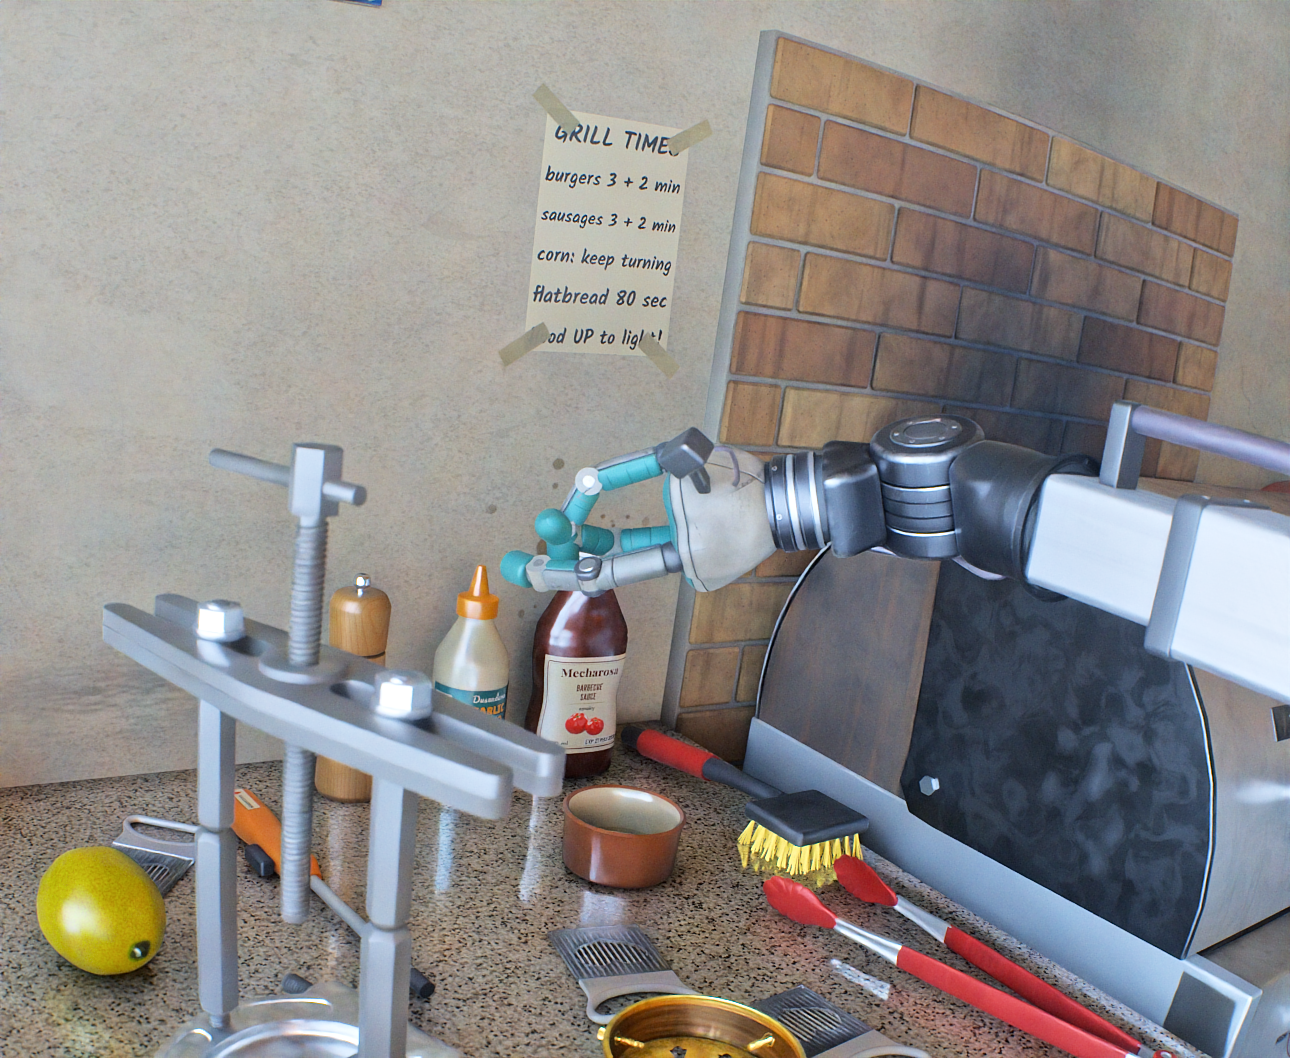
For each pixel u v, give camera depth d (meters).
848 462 0.719
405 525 1.027
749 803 0.989
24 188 0.755
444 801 0.459
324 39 0.841
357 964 0.750
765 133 1.065
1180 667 0.800
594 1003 0.739
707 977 0.797
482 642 0.989
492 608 0.990
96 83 0.756
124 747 0.943
